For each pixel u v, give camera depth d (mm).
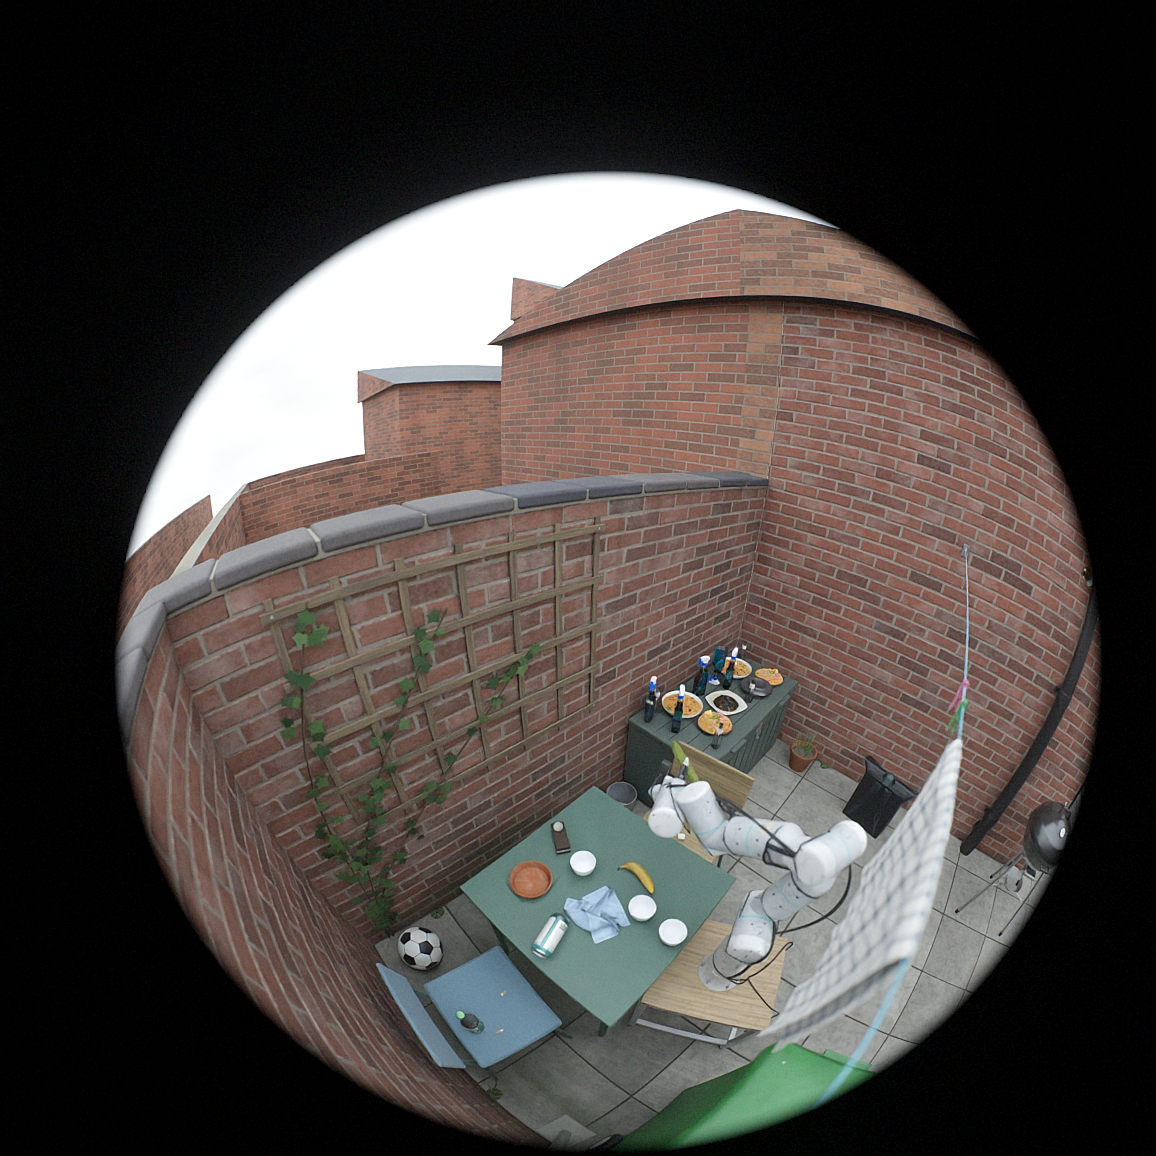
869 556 2139
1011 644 1609
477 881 1300
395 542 1052
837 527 2223
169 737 484
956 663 1920
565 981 1019
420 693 1319
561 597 1591
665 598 2131
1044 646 1425
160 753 412
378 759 1283
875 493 1969
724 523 2255
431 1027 857
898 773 2402
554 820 1561
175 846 329
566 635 1686
